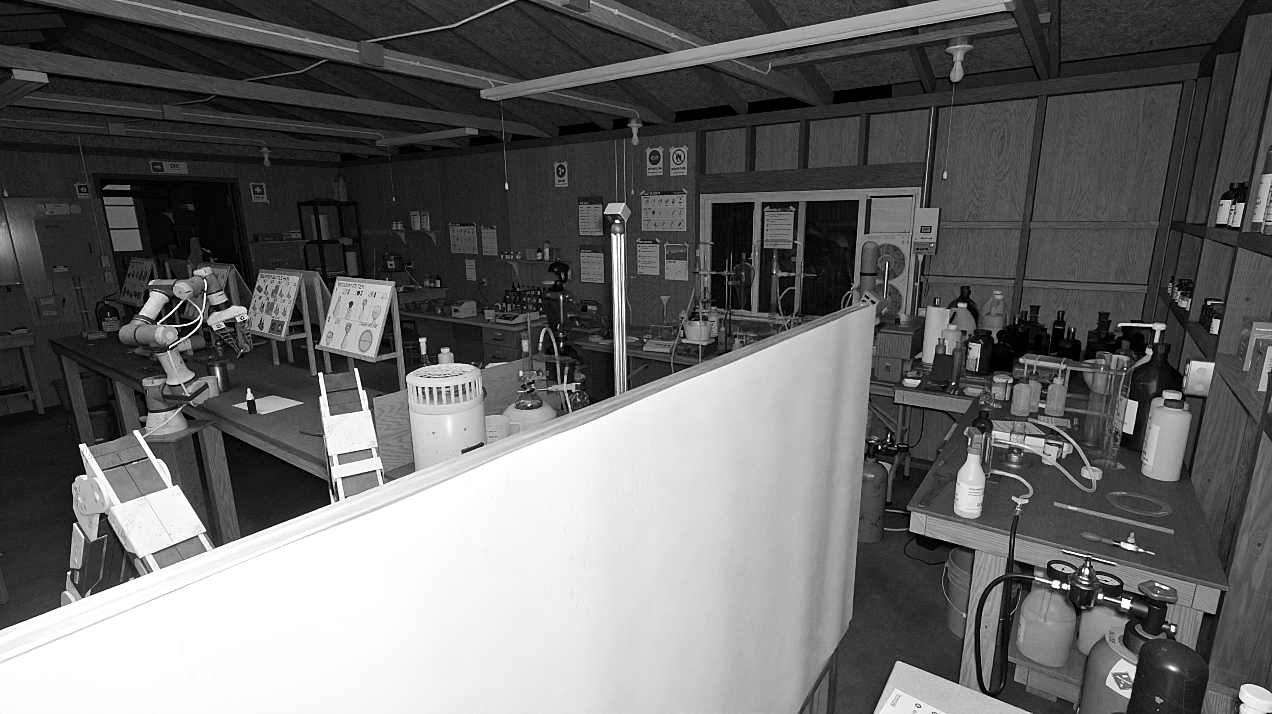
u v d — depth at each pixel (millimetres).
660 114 4462
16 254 5192
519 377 2319
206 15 2206
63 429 4883
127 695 228
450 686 353
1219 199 2023
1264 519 1198
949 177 3596
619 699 502
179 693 243
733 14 3219
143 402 4519
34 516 3446
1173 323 2617
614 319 1229
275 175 6762
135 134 4903
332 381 1011
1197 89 2820
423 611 330
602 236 5075
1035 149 3254
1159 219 3030
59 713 213
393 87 4968
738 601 673
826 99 3829
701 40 2664
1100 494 1630
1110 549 1366
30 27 4331
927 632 2407
